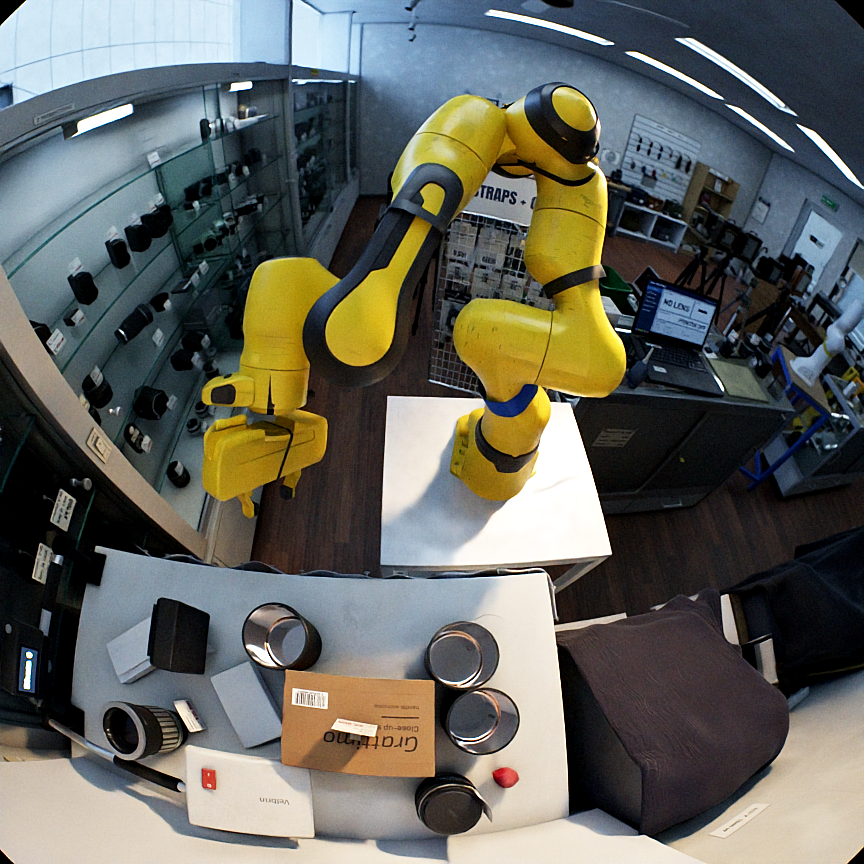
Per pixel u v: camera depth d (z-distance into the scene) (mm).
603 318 454
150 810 197
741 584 731
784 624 467
